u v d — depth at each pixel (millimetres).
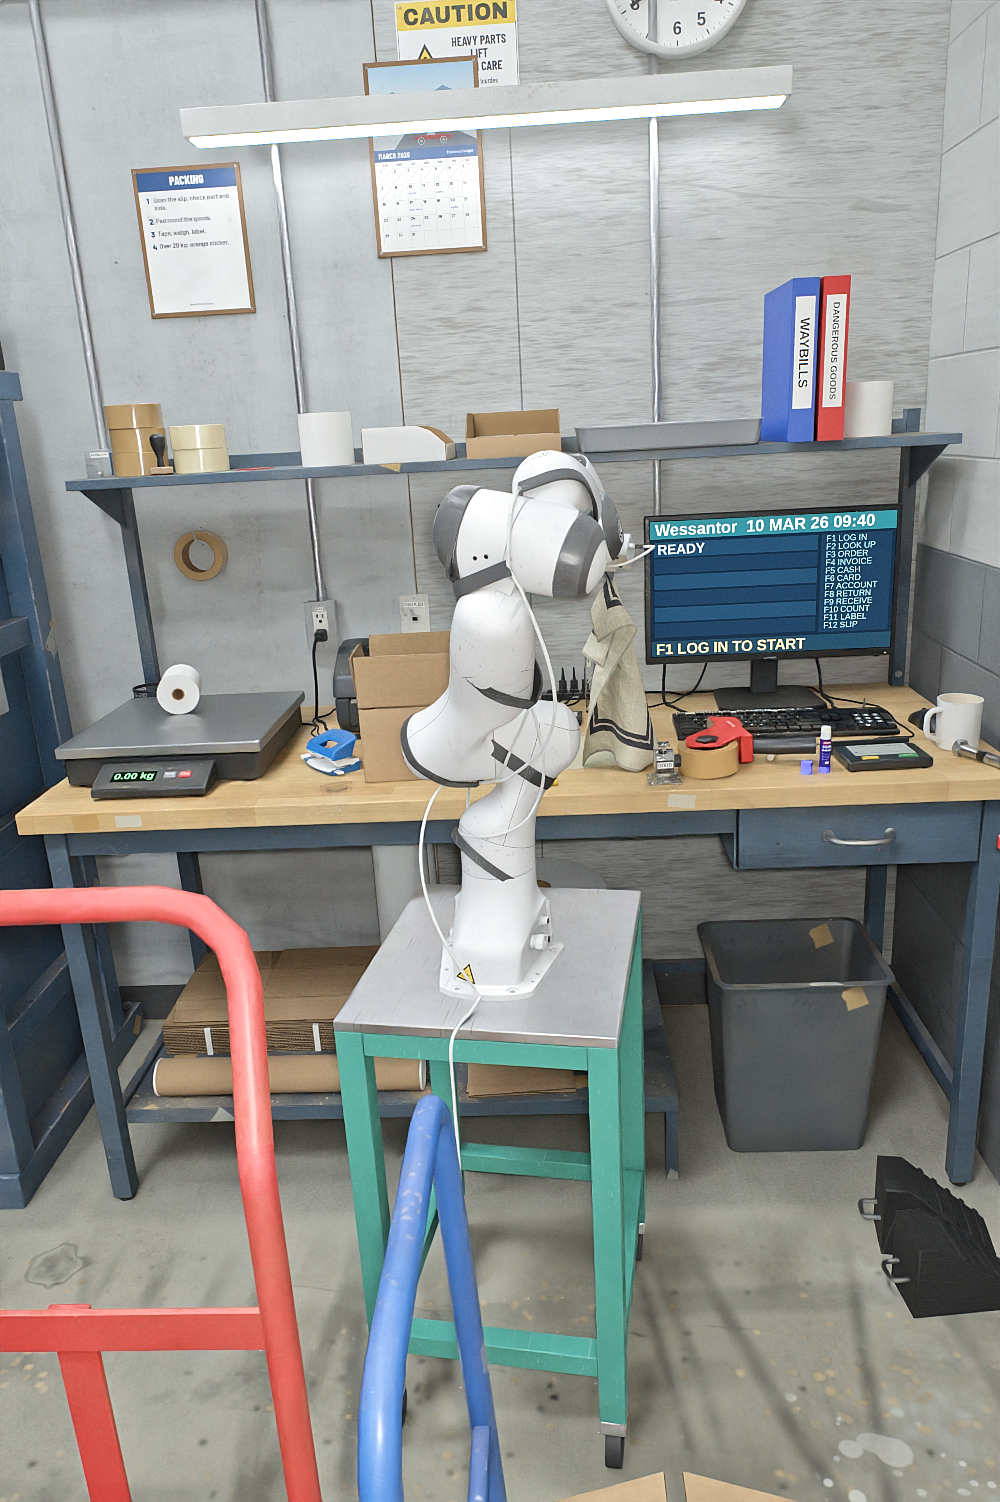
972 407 2105
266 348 2377
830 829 1904
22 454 2467
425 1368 1785
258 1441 1672
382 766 1989
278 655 2587
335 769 2053
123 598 2560
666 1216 2095
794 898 2727
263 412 2418
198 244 2313
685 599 2304
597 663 1936
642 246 2286
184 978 2865
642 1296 1907
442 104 2112
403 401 2400
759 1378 1733
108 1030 2129
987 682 2085
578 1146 2311
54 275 2348
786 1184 2163
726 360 2348
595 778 1954
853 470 2407
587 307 2326
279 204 2268
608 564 1829
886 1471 1570
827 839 1903
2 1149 2182
